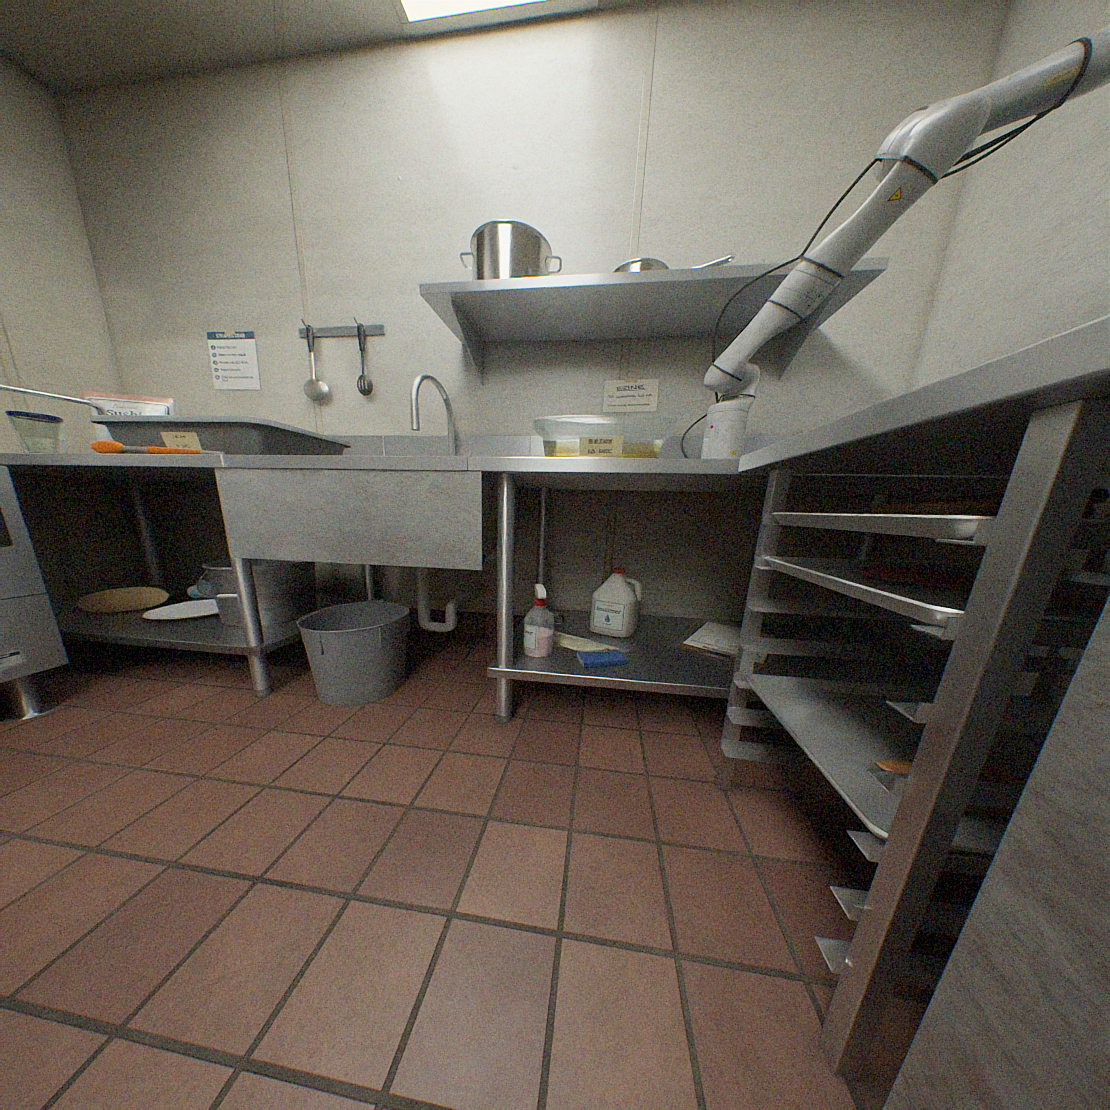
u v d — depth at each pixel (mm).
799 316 671
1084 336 178
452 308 1002
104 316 1414
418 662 1251
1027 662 580
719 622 1280
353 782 707
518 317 1071
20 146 1189
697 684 816
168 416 906
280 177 1216
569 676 845
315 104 1152
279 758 767
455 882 524
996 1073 197
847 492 1082
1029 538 225
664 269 969
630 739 862
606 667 891
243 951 438
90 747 785
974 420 256
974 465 471
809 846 596
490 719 928
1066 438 210
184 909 481
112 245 1347
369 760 768
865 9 936
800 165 1026
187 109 1206
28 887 503
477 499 744
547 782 720
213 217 1275
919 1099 238
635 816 646
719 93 1013
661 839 602
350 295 1273
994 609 241
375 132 1148
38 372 1262
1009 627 237
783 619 1332
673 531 1312
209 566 1051
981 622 249
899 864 297
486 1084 342
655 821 636
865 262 822
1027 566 228
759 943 460
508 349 1244
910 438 320
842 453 407
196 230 1293
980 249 927
